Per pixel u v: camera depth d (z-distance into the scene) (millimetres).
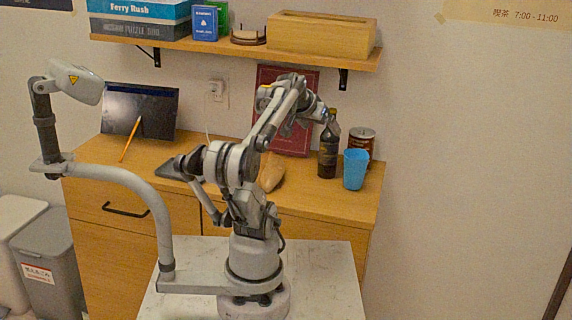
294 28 1185
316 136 1483
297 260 1057
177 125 1607
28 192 1958
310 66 1388
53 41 1595
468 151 1370
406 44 1287
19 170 1915
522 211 1405
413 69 1311
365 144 1323
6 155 1898
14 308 1848
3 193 2004
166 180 1286
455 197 1445
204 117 1451
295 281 995
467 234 1489
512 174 1364
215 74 1476
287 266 1037
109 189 1337
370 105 1391
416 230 1533
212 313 906
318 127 1467
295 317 905
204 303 928
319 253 1082
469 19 1214
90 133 1726
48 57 1629
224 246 1091
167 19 1231
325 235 1203
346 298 956
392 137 1416
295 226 1216
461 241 1505
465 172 1401
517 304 1551
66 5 1518
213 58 1462
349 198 1241
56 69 728
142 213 1342
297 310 922
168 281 851
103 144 1466
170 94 1417
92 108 1674
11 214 1821
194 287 849
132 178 768
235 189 728
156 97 1425
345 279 1007
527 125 1292
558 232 1402
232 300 873
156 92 1424
